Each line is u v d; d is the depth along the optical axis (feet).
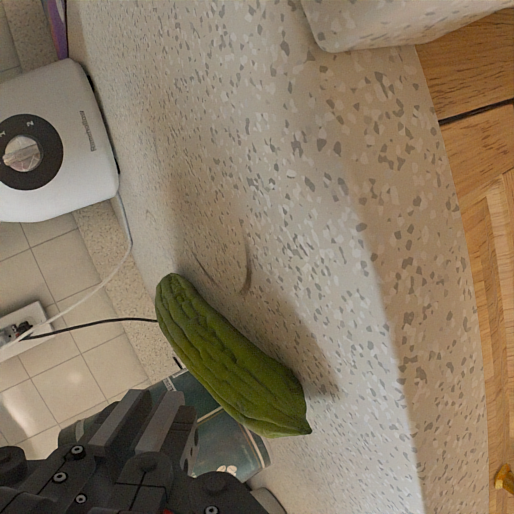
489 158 0.556
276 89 0.283
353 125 0.255
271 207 0.376
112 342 2.136
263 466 0.949
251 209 0.420
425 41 0.257
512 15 0.608
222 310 0.734
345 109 0.251
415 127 0.286
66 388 2.018
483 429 0.377
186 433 0.338
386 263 0.277
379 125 0.267
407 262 0.288
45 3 1.510
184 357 0.612
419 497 0.342
